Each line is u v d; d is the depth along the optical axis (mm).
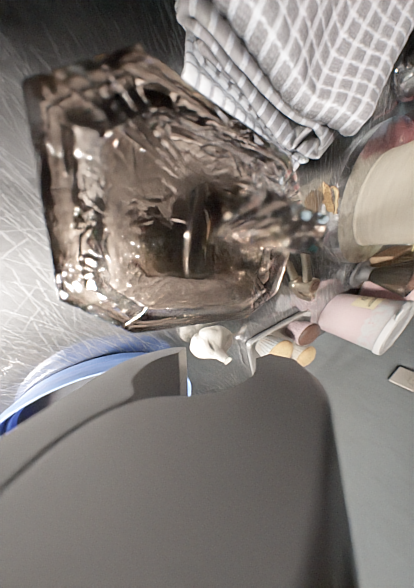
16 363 123
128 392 50
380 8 91
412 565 167
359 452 252
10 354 119
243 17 74
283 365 75
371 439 265
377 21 93
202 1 73
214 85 101
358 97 100
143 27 93
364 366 394
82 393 51
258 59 87
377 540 182
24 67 80
